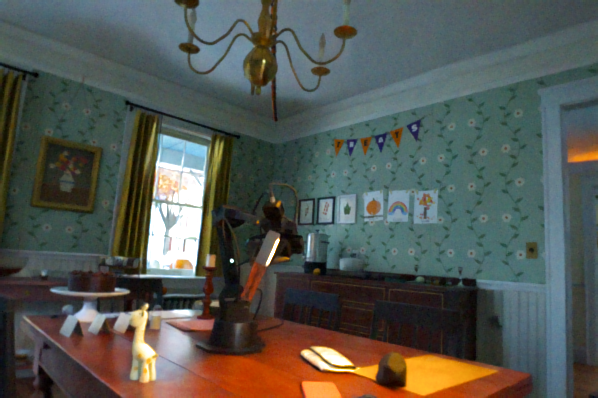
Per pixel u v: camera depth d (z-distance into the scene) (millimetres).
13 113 2972
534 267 2699
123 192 3542
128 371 911
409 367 1106
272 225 1043
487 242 2952
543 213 2707
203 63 3573
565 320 2507
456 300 2694
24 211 3114
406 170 3551
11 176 3066
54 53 3319
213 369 977
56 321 1450
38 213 3180
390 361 937
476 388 948
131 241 3593
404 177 3556
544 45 2826
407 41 3018
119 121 3668
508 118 2968
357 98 4039
